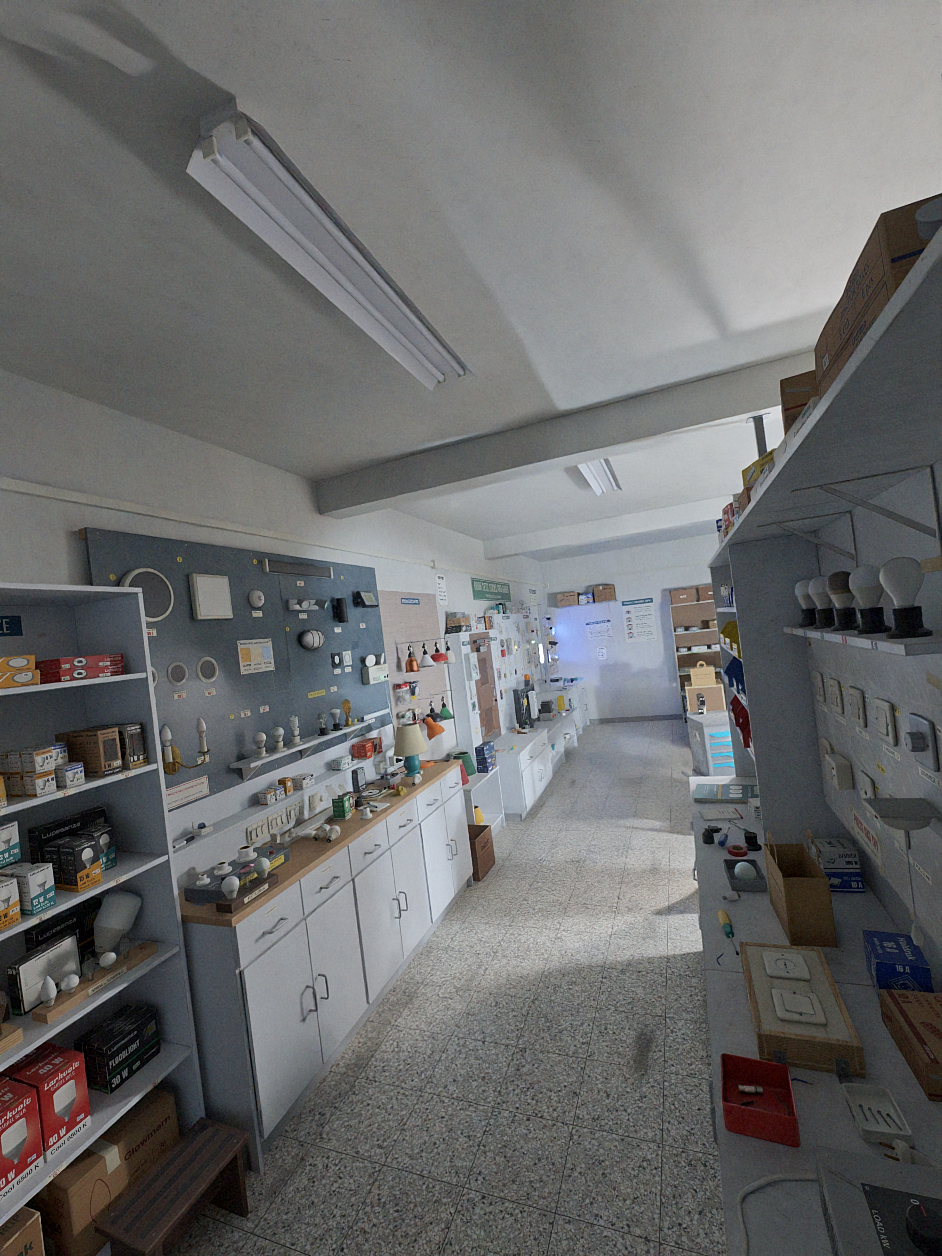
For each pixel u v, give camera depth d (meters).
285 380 2.185
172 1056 1.822
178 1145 1.723
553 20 0.998
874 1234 0.641
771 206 1.541
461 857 3.624
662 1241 1.501
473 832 4.172
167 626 2.309
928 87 1.223
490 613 6.233
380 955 2.623
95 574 2.045
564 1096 2.006
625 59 1.084
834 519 1.454
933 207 0.431
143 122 1.092
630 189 1.419
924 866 0.964
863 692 1.181
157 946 1.829
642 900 3.322
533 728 5.952
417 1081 2.157
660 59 1.092
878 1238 0.636
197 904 1.975
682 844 4.045
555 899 3.464
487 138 1.222
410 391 2.415
